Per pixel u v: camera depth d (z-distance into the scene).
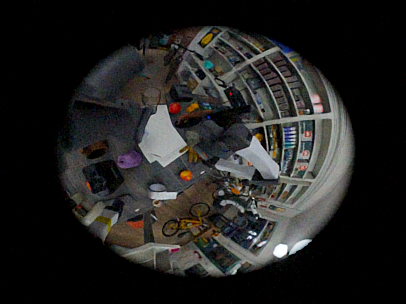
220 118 0.455
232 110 0.333
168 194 0.268
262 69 0.308
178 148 0.405
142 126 0.112
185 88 0.383
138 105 0.079
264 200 1.589
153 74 0.688
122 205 0.154
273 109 0.728
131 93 0.600
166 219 0.968
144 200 0.262
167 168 0.366
